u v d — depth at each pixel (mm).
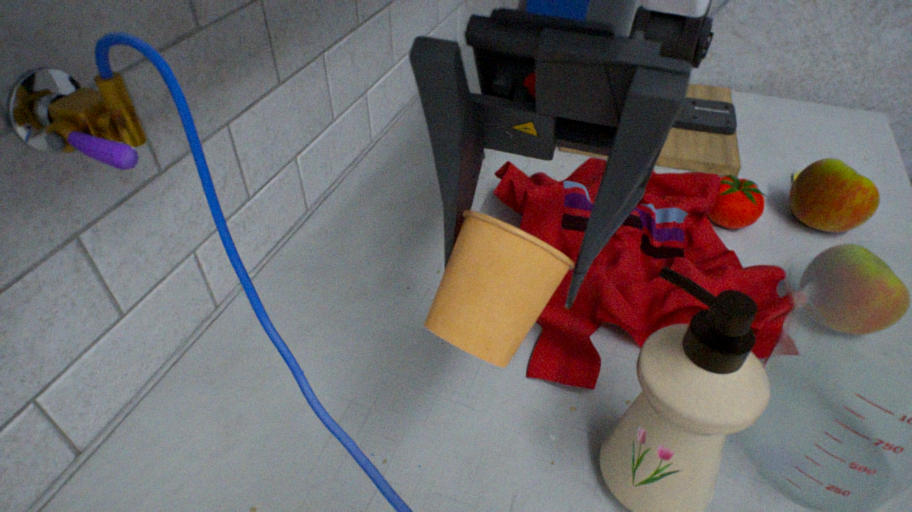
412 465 398
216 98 444
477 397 439
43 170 328
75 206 353
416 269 545
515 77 277
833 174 548
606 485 387
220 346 477
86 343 385
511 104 279
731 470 394
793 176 659
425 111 261
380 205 621
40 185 329
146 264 418
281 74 513
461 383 449
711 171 659
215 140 454
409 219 602
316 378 453
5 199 312
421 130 739
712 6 779
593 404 434
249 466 398
